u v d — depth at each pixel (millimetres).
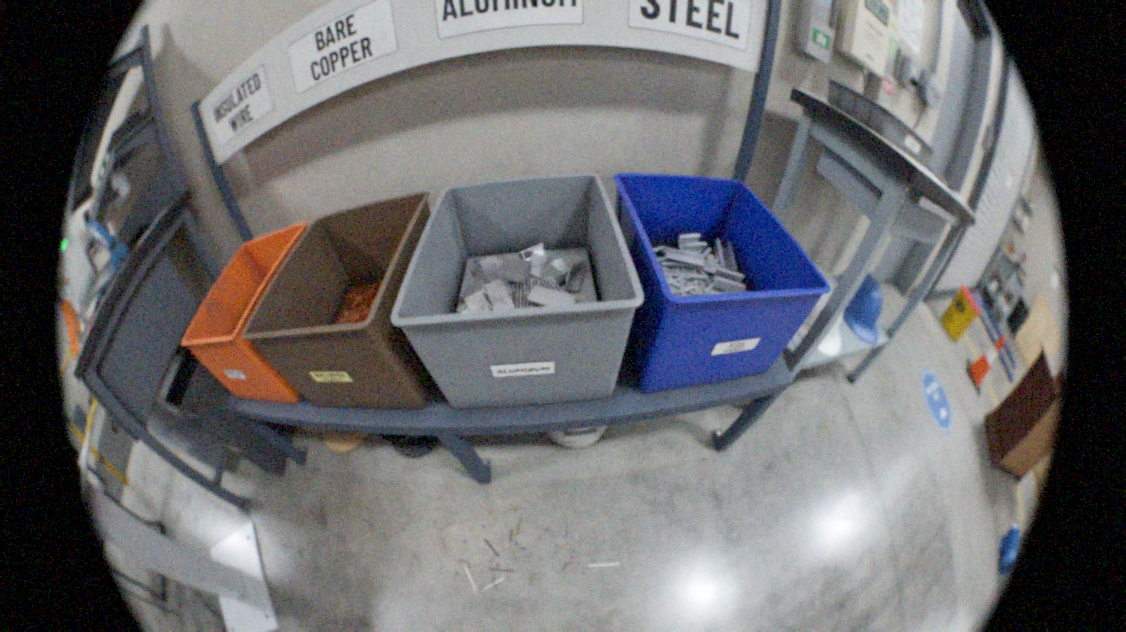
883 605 350
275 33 325
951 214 294
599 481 837
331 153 605
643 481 829
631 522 755
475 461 716
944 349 974
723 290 585
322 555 617
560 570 677
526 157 712
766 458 829
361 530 700
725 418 938
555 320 397
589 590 639
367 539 685
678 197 663
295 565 565
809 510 685
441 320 369
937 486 516
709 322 430
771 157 716
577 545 721
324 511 714
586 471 858
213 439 600
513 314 372
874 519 580
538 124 655
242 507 610
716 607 565
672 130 677
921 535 431
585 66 564
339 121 554
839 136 448
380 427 536
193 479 404
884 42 303
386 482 812
